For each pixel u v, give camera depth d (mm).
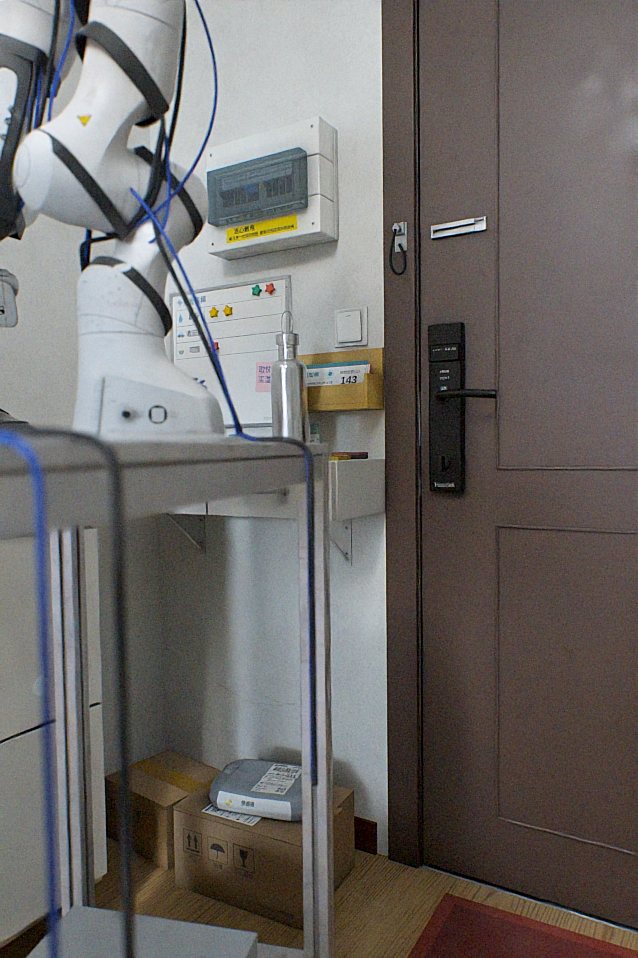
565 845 1424
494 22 1417
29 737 1242
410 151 1509
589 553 1373
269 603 1772
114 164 859
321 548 1058
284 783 1519
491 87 1427
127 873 431
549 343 1392
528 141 1394
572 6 1341
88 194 851
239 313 1761
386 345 1560
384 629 1610
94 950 983
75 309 1697
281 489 1427
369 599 1626
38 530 349
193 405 886
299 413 1506
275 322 1707
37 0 917
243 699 1829
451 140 1474
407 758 1582
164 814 1585
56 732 1180
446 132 1479
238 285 1755
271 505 1461
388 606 1588
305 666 1073
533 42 1381
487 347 1456
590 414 1360
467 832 1530
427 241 1512
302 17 1643
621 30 1300
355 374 1558
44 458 394
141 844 1645
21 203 963
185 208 937
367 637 1633
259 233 1631
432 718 1560
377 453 1597
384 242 1551
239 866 1449
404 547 1561
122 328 882
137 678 1889
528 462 1425
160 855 1601
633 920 1364
